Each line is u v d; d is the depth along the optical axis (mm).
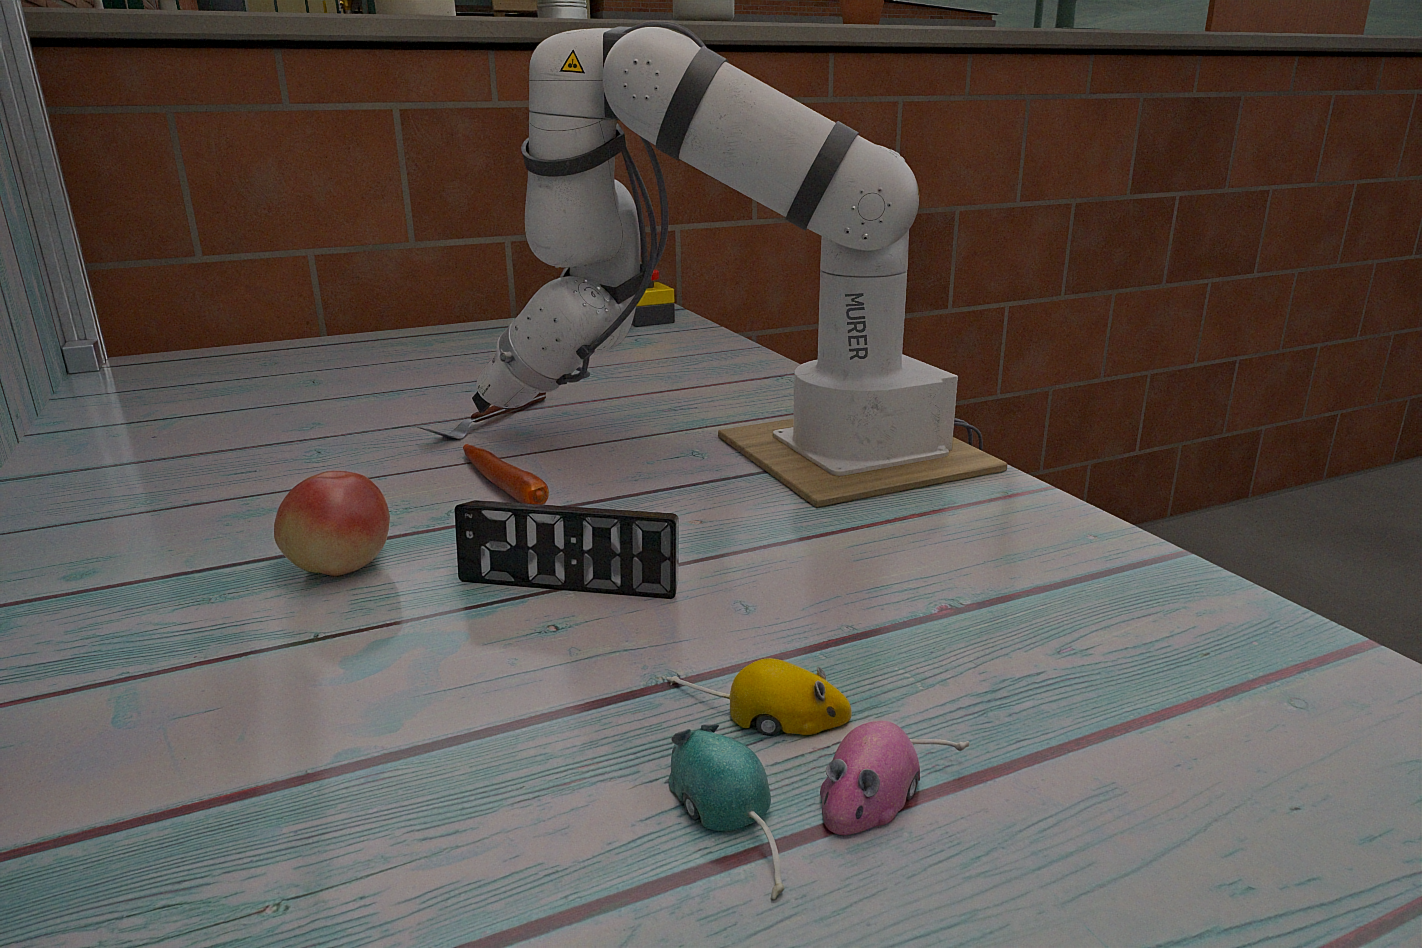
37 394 1115
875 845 456
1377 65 2357
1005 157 1997
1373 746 521
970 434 1007
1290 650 611
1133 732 534
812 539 771
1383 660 599
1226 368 2497
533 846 458
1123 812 475
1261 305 2472
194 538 786
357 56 1454
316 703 569
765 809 471
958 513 816
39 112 1197
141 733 544
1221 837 459
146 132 1377
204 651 624
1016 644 621
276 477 912
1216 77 2159
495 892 432
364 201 1525
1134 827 465
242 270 1486
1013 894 427
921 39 1794
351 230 1531
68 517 829
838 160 727
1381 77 2376
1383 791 487
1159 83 2099
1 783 505
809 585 699
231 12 1349
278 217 1482
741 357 1312
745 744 528
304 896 431
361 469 929
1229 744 524
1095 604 668
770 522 803
